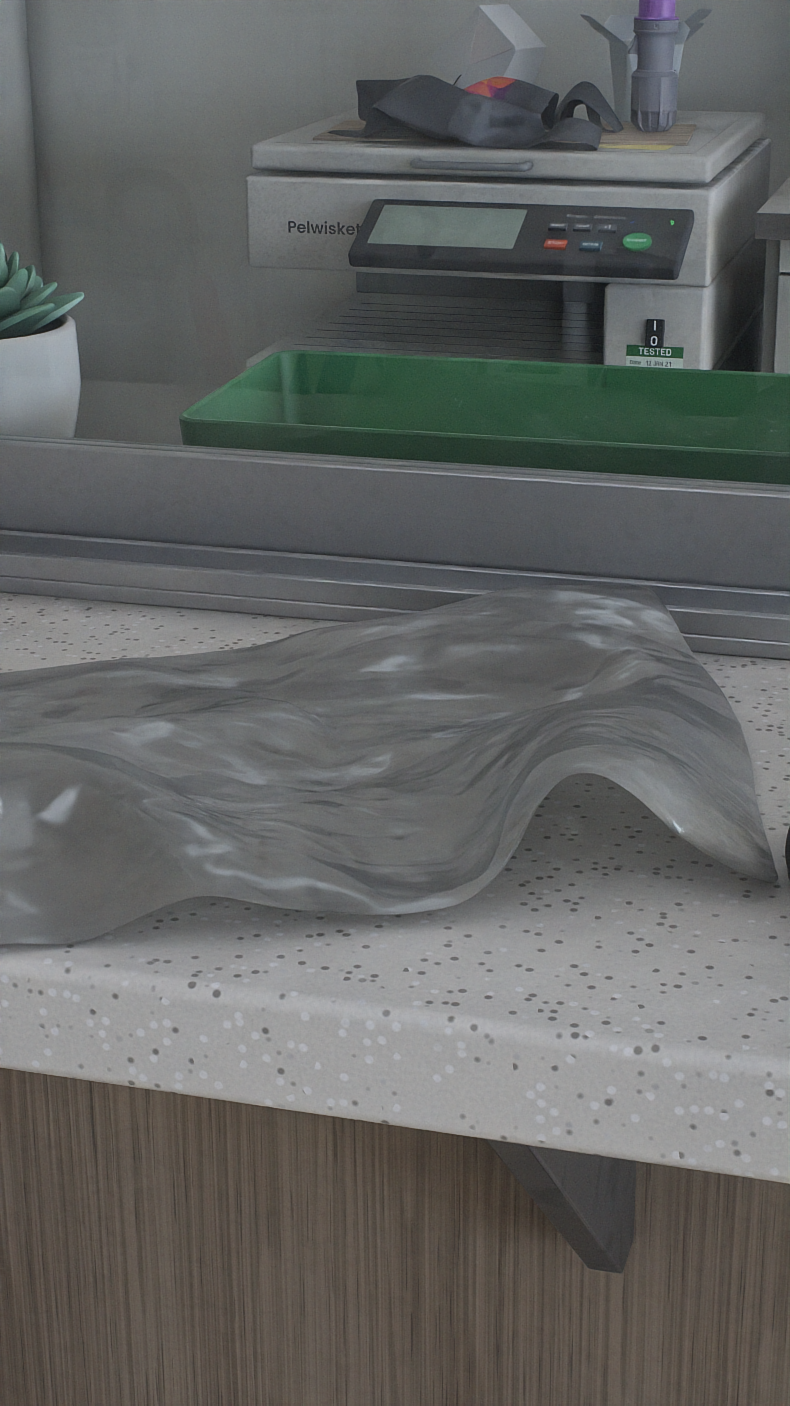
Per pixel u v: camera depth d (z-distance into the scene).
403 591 0.738
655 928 0.534
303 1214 0.779
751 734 0.650
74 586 0.772
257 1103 0.515
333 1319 0.790
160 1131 0.784
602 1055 0.485
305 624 0.746
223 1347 0.808
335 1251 0.780
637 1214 0.741
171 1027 0.513
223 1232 0.791
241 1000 0.506
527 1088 0.492
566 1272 0.756
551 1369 0.772
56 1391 0.838
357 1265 0.780
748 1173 0.485
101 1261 0.811
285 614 0.753
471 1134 0.501
